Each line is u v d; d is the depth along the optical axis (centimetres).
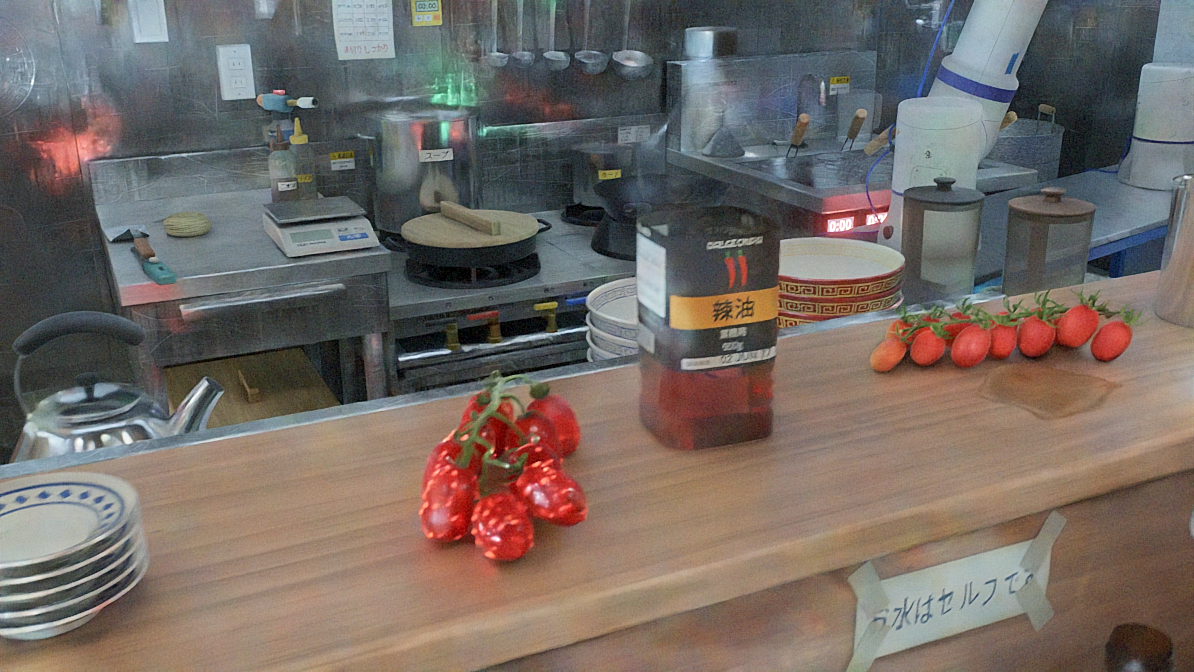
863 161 309.1
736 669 69.4
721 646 68.3
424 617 59.3
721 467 75.4
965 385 88.4
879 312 132.8
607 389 88.6
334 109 289.7
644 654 65.9
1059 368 91.5
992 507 72.6
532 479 64.8
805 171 310.1
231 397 256.7
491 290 248.8
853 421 82.2
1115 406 84.1
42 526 60.3
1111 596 83.1
